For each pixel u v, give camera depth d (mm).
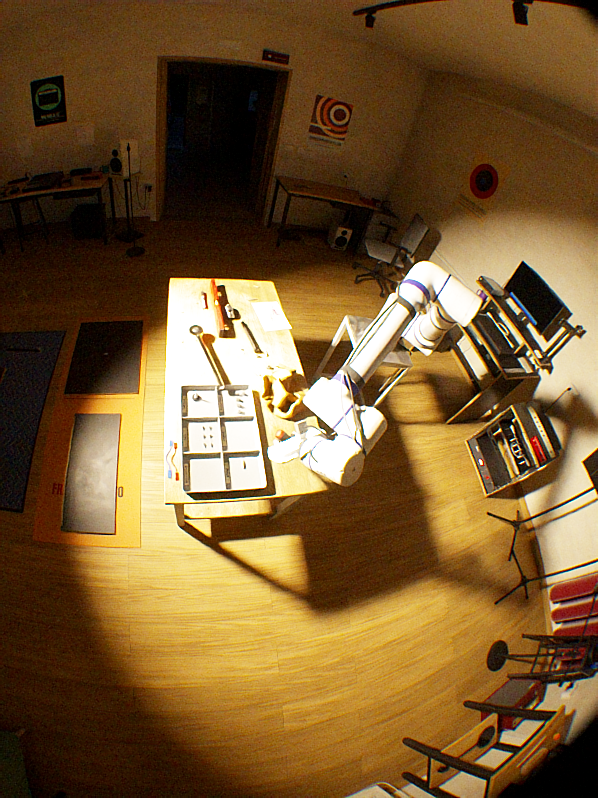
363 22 1307
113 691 879
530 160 1211
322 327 2619
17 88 1956
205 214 3920
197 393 1176
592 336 1012
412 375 2363
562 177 966
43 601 1132
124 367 2122
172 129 9523
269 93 2754
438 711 674
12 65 1710
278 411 1144
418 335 1222
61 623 1077
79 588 1220
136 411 1931
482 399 1771
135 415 1912
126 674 956
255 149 3656
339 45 1866
